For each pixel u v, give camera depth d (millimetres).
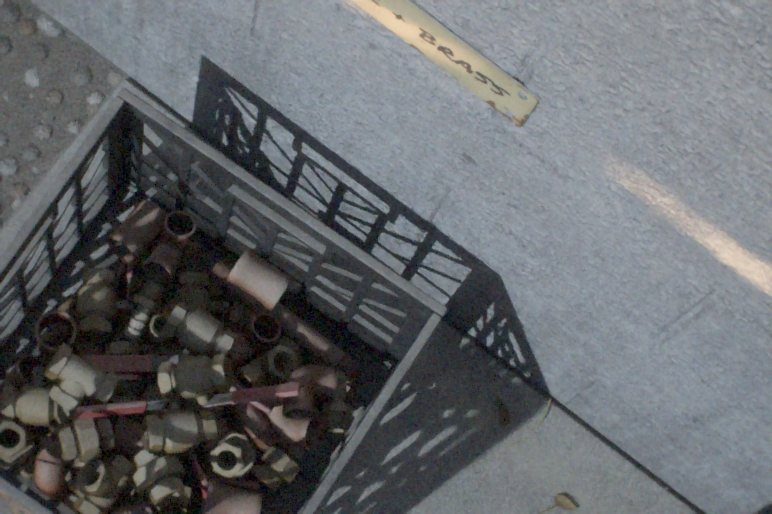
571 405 2153
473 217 1854
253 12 1776
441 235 1955
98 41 2147
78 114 2177
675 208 1543
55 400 1995
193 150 1893
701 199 1500
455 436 2142
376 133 1837
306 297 2124
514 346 2101
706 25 1277
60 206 1949
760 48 1257
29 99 2174
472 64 1555
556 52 1450
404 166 1859
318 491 1834
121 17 2030
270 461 2058
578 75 1458
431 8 1526
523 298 1954
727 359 1738
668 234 1594
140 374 2056
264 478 2060
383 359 2142
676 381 1870
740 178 1434
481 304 2055
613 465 2155
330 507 2114
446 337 2162
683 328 1744
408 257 2080
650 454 2110
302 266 2034
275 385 2018
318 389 2039
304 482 2116
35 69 2181
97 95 2183
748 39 1257
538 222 1757
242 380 2067
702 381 1828
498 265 1921
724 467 1988
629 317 1809
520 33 1463
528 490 2140
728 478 2009
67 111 2176
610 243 1689
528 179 1688
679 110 1402
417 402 2145
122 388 2046
